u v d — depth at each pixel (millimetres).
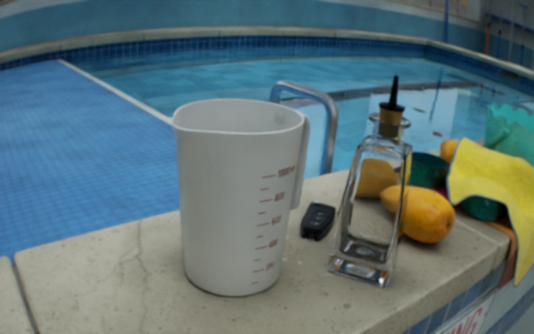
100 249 497
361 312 432
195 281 447
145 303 422
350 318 423
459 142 743
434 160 743
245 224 399
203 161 371
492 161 687
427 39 4460
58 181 875
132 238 523
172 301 429
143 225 551
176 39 2816
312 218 565
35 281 433
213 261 421
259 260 426
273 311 427
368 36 3775
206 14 3116
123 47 2627
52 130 1168
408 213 535
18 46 2399
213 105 450
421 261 519
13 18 2270
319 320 419
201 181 381
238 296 443
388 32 4289
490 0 4969
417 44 4243
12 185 848
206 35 2908
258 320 414
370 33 3873
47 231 703
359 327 414
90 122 1237
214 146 362
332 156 794
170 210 796
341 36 3597
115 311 408
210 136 358
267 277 445
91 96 1516
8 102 1475
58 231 706
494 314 803
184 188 395
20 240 671
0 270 441
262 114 457
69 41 2396
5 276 433
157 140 1117
